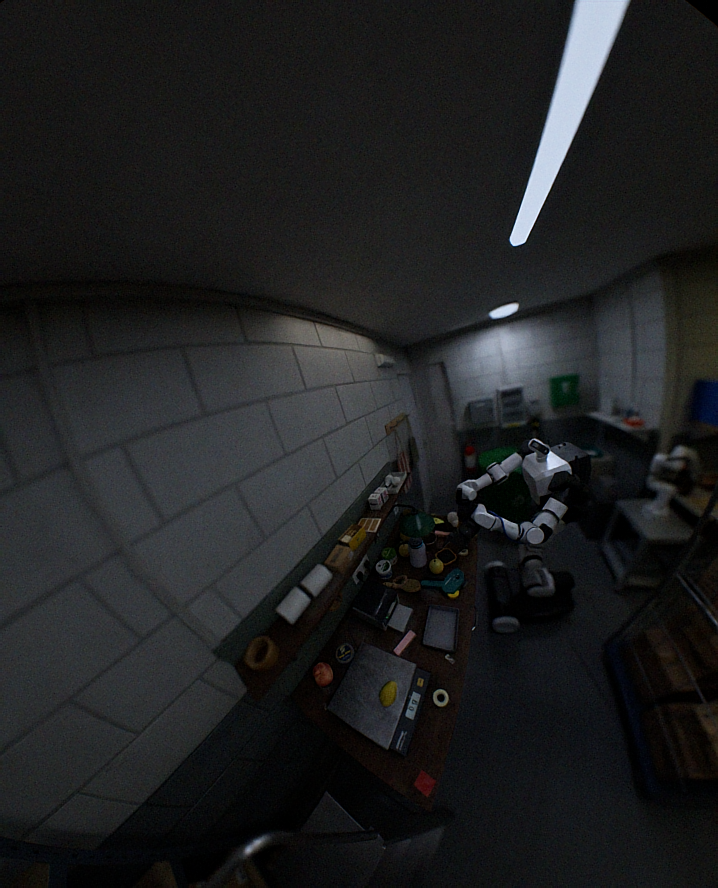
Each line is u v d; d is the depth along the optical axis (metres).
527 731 0.357
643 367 0.584
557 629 0.723
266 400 0.625
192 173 0.121
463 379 2.031
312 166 0.178
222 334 0.487
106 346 0.244
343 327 1.047
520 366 1.588
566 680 0.456
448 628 0.595
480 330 1.678
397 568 1.013
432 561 0.891
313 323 0.850
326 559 0.707
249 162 0.141
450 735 0.265
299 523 0.700
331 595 0.583
